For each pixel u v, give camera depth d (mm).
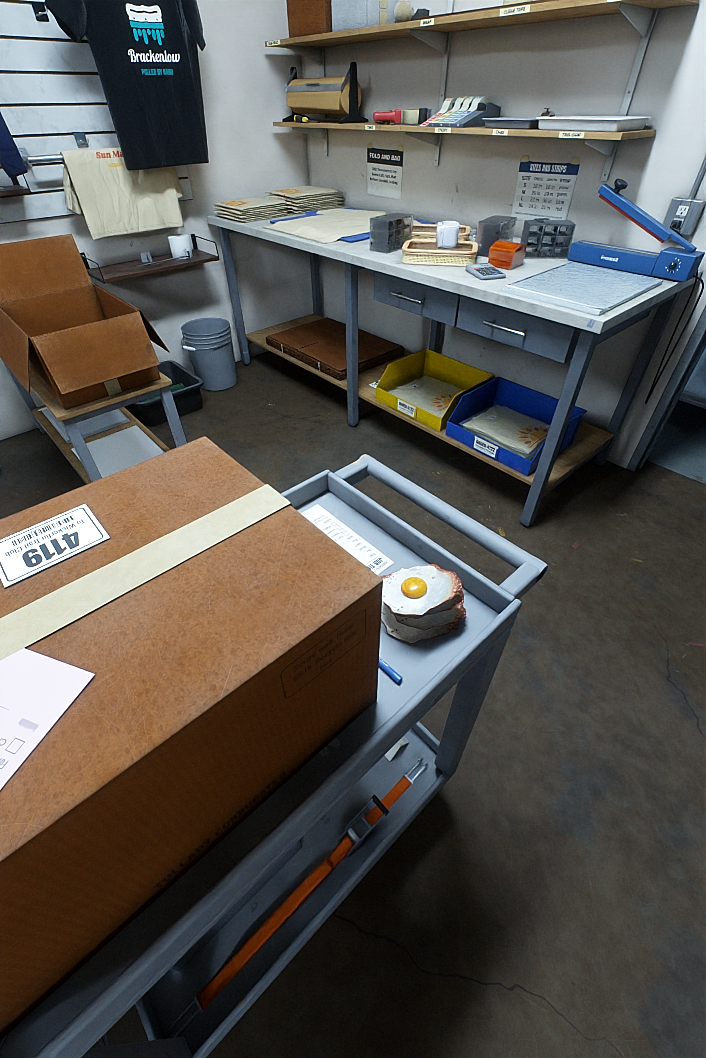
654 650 1560
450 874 1115
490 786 1256
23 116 2001
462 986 974
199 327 2950
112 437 2265
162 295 2762
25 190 2000
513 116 1974
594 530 1994
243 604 425
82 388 1603
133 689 365
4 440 2573
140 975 399
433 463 2371
